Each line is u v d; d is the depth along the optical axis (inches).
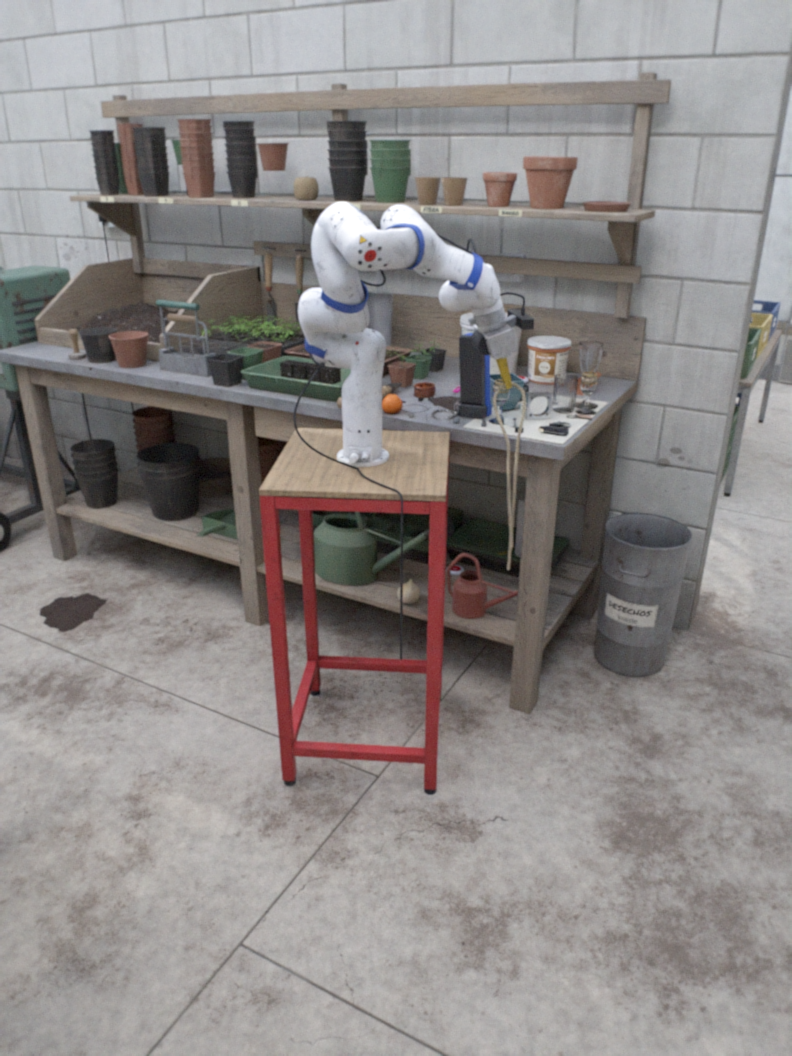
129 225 129.73
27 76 133.16
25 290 120.22
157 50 118.98
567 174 89.27
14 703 97.93
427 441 81.96
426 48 99.98
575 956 67.16
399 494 69.27
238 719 95.51
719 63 85.55
